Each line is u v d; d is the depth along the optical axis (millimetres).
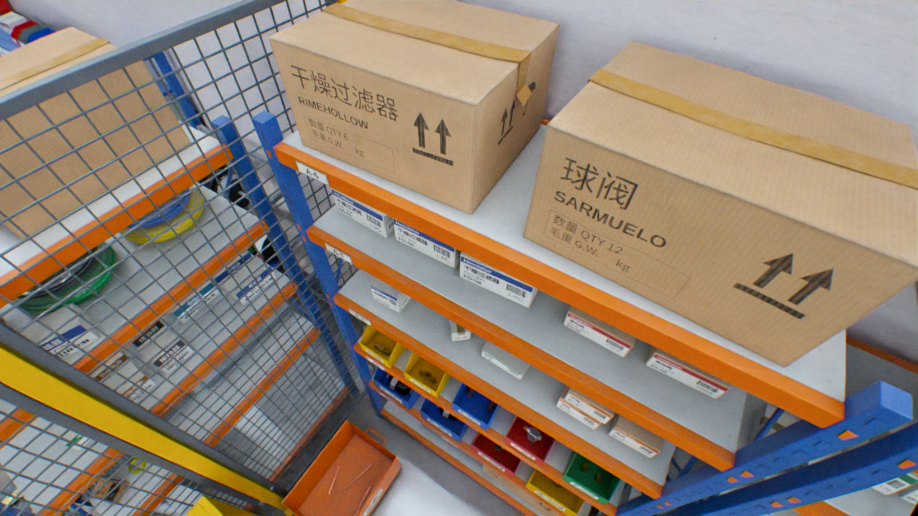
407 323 1328
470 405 1517
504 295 985
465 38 743
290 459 2151
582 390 872
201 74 1862
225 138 1070
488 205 796
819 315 497
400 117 699
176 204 1222
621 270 649
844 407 546
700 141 543
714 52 744
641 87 626
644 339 653
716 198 483
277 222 1230
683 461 1394
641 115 580
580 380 858
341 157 870
